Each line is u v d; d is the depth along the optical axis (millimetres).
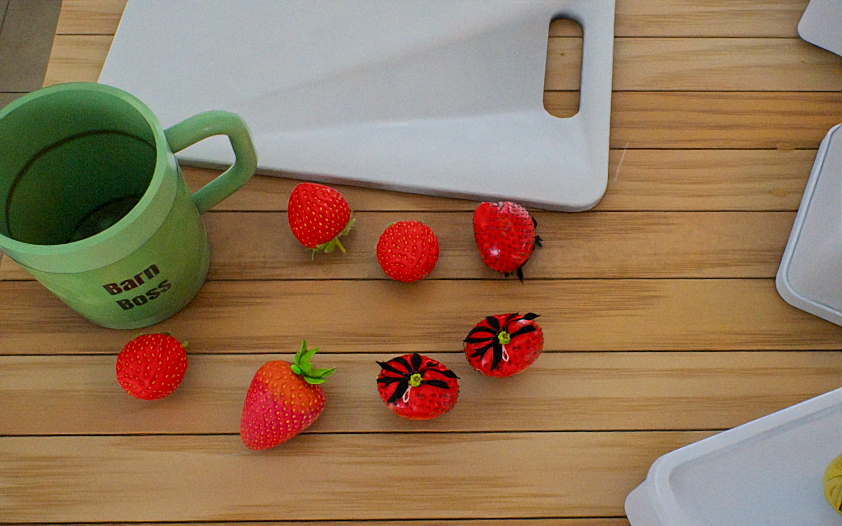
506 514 369
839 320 405
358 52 466
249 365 396
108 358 396
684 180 445
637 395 393
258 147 438
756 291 418
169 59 461
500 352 366
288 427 360
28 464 374
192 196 388
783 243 430
